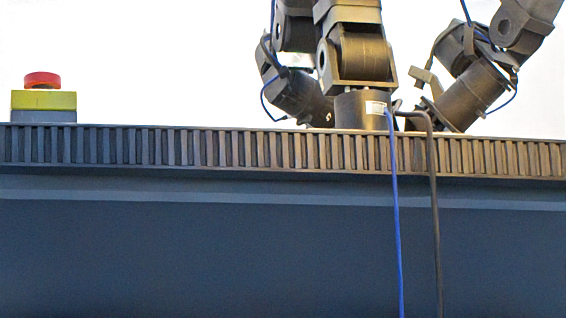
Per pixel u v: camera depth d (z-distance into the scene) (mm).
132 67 2476
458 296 2040
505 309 2171
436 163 1218
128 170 1206
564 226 1537
